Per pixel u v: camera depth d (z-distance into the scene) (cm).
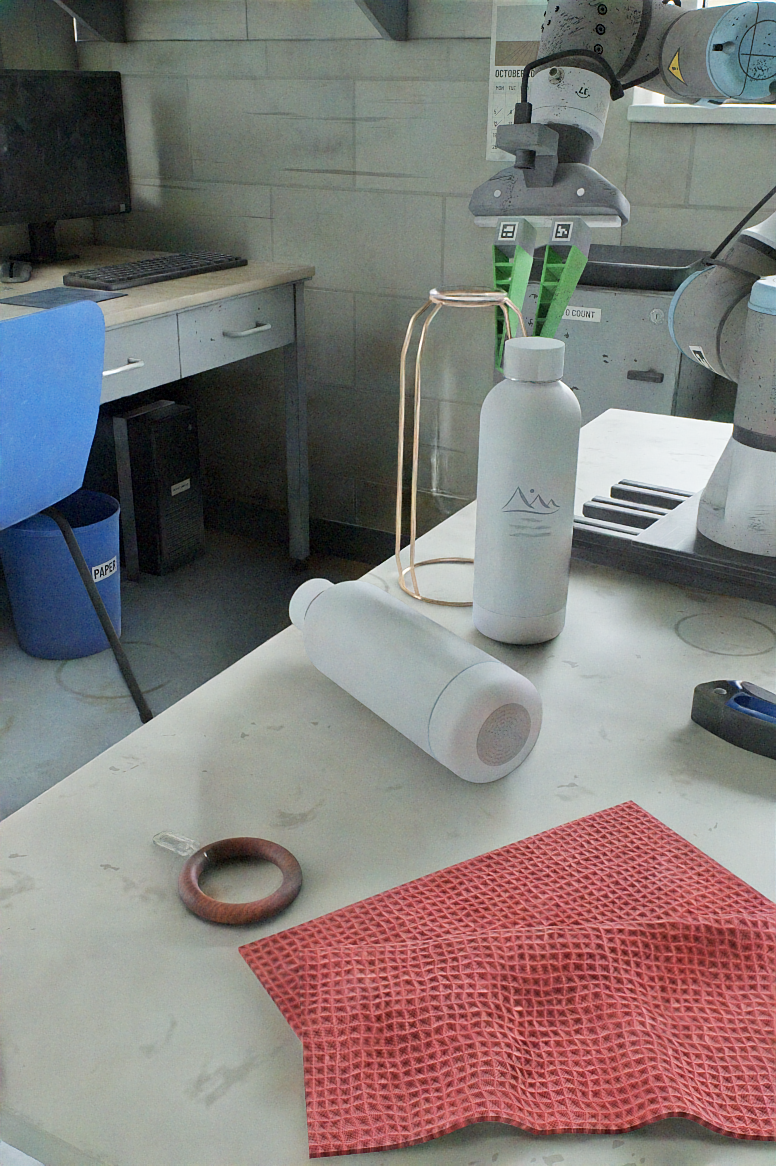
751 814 67.1
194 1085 48.9
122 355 217.1
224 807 67.4
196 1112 47.6
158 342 225.4
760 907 59.1
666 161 227.7
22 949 56.4
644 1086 47.7
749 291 96.6
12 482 184.0
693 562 96.3
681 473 125.5
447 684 68.0
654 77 93.8
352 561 297.4
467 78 241.0
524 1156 45.8
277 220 274.4
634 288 211.4
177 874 61.7
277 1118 47.4
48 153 260.3
